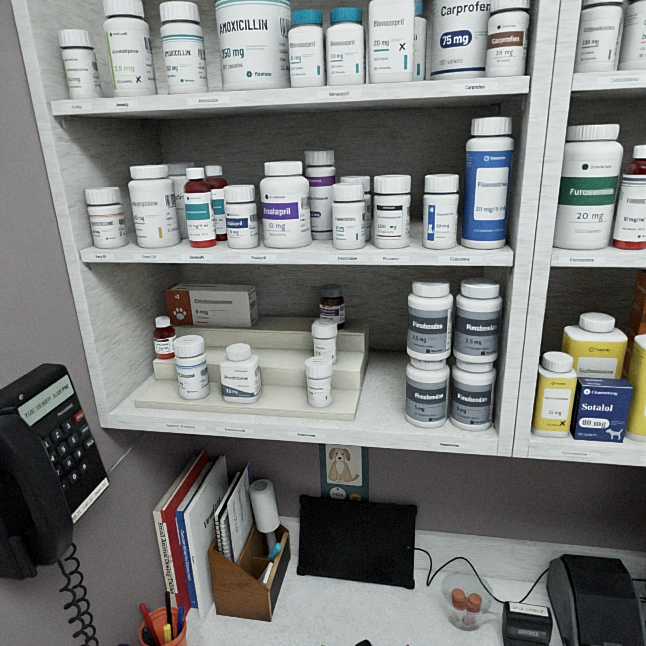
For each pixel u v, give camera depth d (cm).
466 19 57.6
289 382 83.4
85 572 79.0
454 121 83.8
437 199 62.3
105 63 76.7
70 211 70.0
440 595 108.9
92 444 71.0
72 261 72.0
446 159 86.0
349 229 65.1
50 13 65.2
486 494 107.9
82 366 76.8
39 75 63.8
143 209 69.5
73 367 74.8
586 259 60.5
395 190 63.1
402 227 64.9
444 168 86.6
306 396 80.2
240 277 99.9
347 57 58.3
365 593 110.0
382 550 111.3
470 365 69.1
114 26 62.4
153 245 71.0
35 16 62.7
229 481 118.8
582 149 58.0
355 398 79.1
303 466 113.7
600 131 57.4
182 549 102.7
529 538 109.8
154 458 99.0
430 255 63.6
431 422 72.5
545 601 106.6
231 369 77.0
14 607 64.9
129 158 83.8
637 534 104.9
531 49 55.6
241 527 106.1
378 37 57.1
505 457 104.2
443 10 58.8
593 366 69.5
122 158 81.8
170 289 91.2
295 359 85.3
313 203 71.3
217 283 101.2
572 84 54.7
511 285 63.4
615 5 53.4
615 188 59.7
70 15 68.9
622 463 67.9
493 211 61.8
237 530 103.7
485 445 70.5
